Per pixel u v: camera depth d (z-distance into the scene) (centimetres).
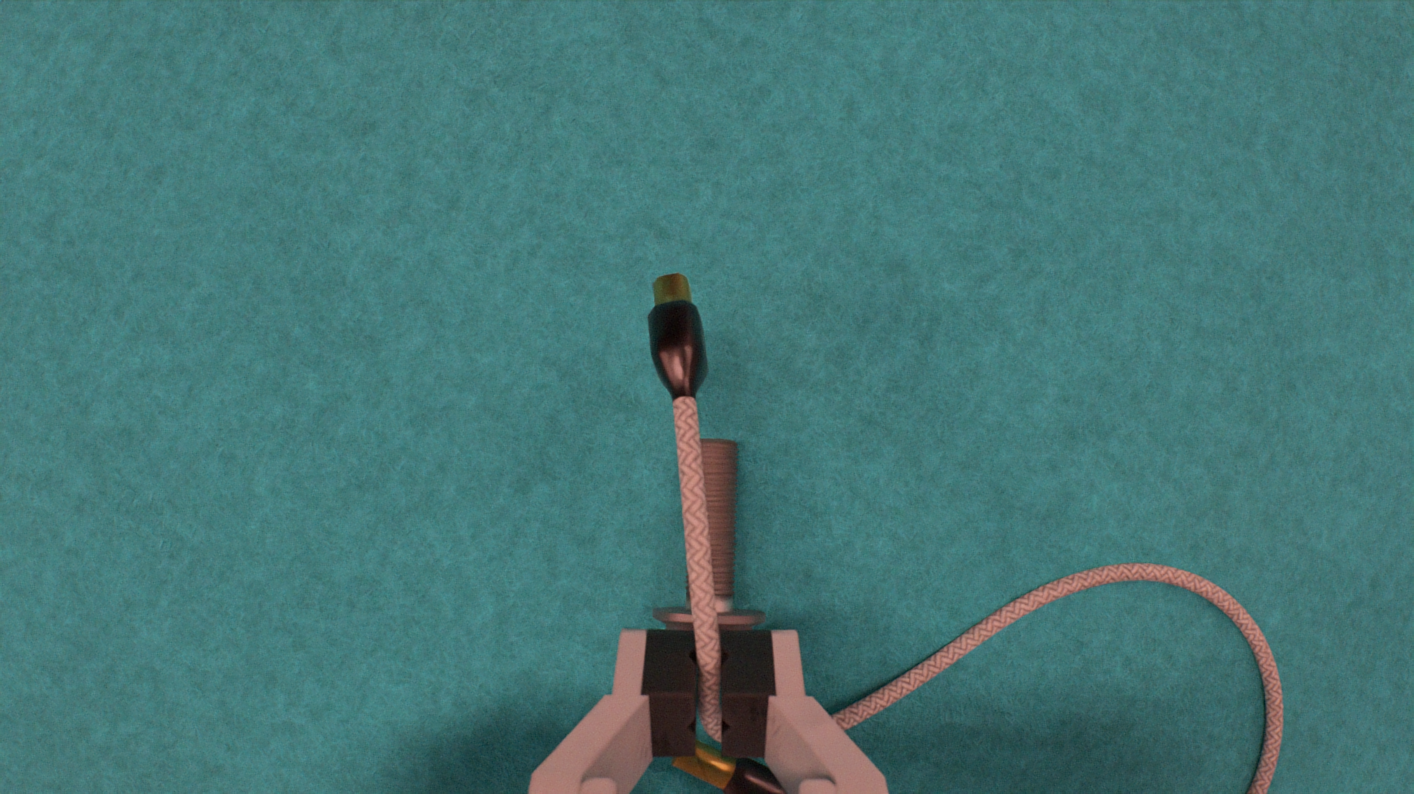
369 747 19.7
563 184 19.7
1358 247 20.8
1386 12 20.7
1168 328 20.5
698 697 15.2
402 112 19.5
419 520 19.7
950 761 20.4
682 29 19.8
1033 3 20.2
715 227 19.9
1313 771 21.0
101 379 19.2
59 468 19.2
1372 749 21.1
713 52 19.8
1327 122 20.7
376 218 19.5
